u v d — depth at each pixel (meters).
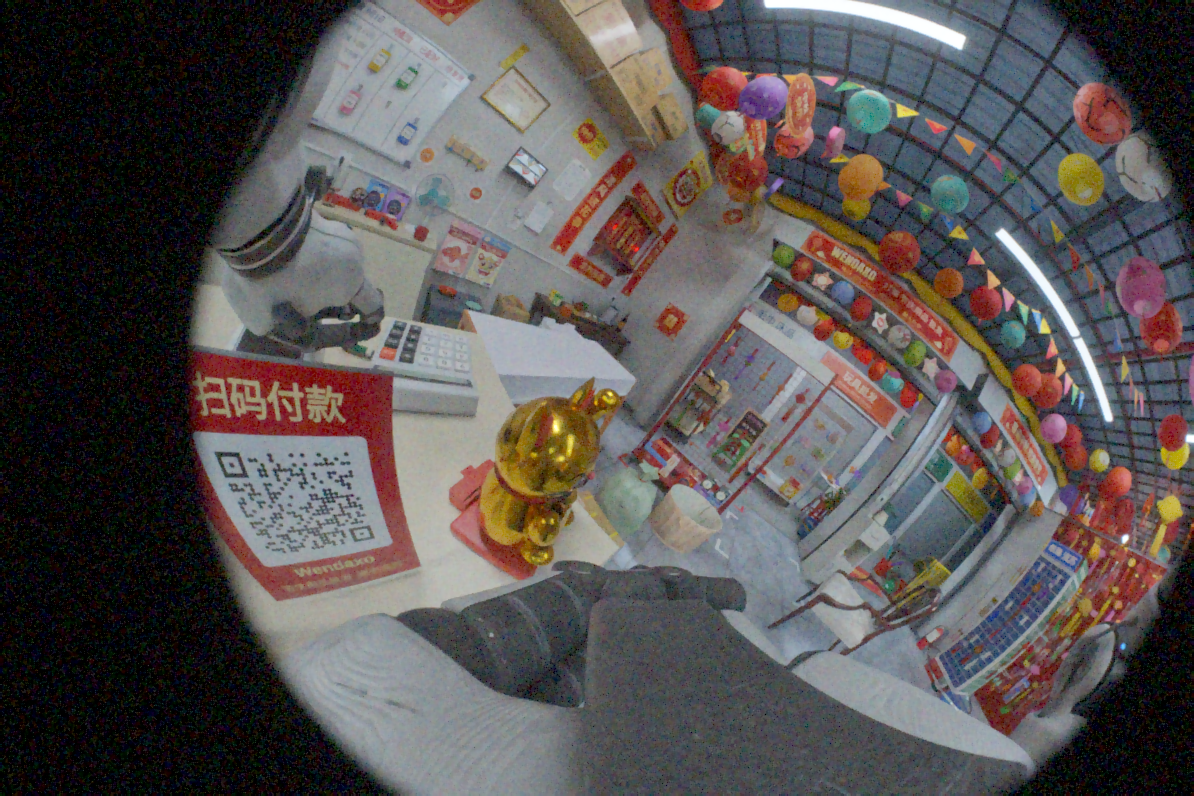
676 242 2.454
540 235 1.288
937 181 0.604
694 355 2.328
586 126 0.897
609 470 1.527
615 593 0.059
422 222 0.505
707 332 2.297
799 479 4.992
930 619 1.182
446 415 0.180
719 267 2.285
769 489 3.230
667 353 2.419
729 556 1.453
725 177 1.727
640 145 1.203
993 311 0.884
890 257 1.214
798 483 2.945
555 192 1.137
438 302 0.767
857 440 5.297
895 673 0.626
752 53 0.886
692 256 2.383
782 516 2.629
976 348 1.361
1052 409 0.746
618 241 1.895
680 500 1.480
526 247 1.261
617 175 1.386
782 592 1.325
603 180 1.338
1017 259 0.850
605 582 0.061
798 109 0.601
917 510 4.451
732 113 0.913
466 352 0.258
